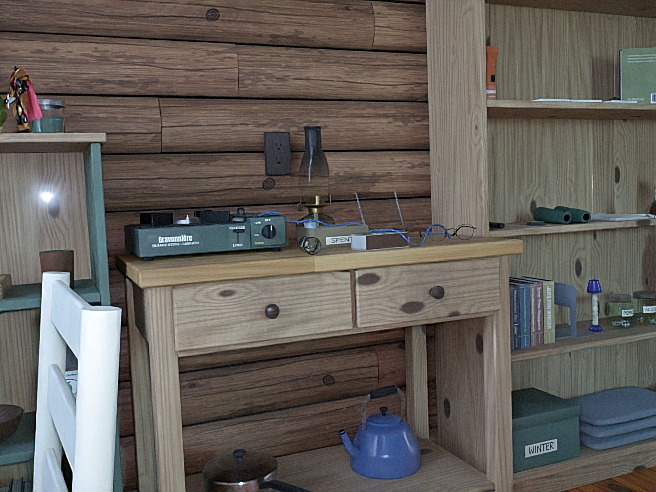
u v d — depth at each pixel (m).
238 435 1.891
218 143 1.835
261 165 1.878
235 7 1.823
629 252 2.388
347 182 1.981
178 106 1.785
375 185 2.026
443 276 1.550
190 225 1.497
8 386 1.624
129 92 1.742
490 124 2.120
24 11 1.624
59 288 0.792
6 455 1.368
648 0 2.132
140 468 1.717
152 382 1.344
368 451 1.743
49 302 0.859
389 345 2.096
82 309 0.560
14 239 1.612
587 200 2.297
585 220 2.009
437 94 1.985
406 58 2.053
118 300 1.743
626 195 2.367
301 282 1.410
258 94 1.885
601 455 2.044
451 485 1.679
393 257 1.484
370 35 1.996
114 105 1.719
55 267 1.442
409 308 1.518
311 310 1.422
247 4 1.839
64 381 0.779
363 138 1.999
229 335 1.354
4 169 1.595
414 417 2.041
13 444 1.427
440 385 2.077
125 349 1.751
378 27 2.000
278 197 1.912
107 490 0.568
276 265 1.376
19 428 1.526
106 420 0.564
